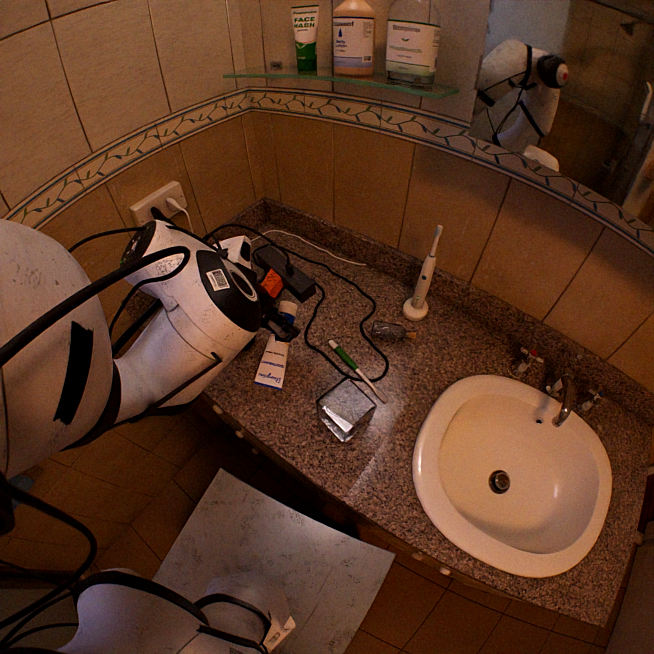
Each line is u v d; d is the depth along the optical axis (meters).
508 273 0.615
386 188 0.673
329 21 0.437
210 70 0.558
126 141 0.506
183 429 1.176
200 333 0.275
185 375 0.288
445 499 0.483
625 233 0.376
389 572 1.008
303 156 0.748
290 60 0.553
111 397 0.159
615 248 0.408
